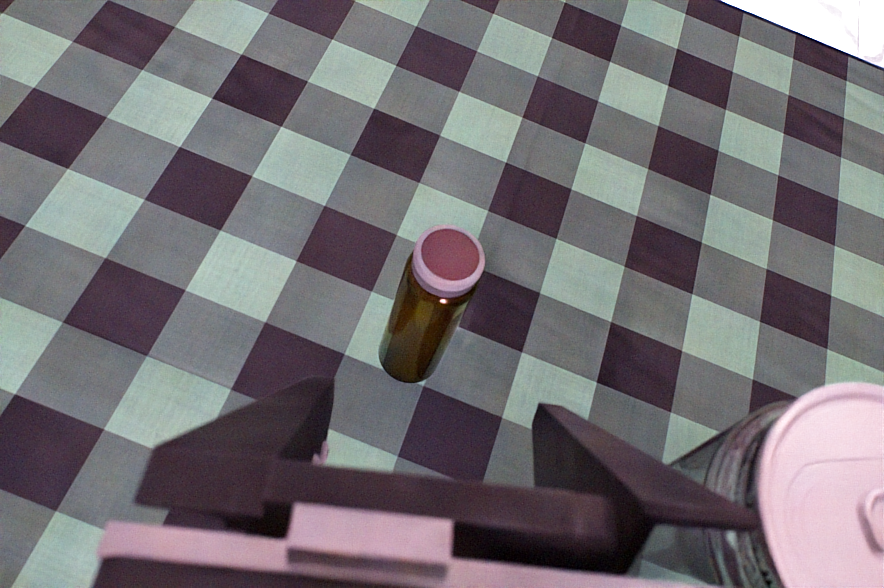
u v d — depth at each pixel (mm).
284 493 110
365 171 382
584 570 117
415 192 382
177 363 318
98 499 289
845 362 388
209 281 338
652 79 454
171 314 327
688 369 367
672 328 376
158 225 345
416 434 325
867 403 164
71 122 360
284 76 399
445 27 439
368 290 352
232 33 405
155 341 321
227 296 336
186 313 329
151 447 301
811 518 149
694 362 370
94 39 385
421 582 108
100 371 310
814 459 155
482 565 111
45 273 324
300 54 408
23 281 321
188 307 330
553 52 447
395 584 107
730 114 454
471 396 338
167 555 107
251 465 118
